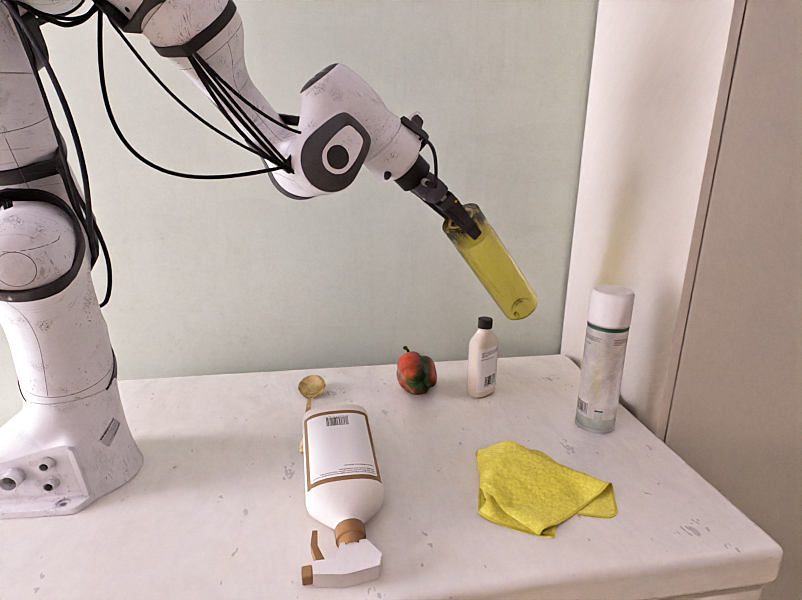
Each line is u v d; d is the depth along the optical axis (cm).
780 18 73.1
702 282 84.2
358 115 74.2
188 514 68.5
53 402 67.2
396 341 121.2
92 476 70.3
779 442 97.4
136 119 98.8
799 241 84.7
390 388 102.7
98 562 60.8
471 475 76.9
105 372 71.0
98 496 71.2
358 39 100.7
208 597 56.4
